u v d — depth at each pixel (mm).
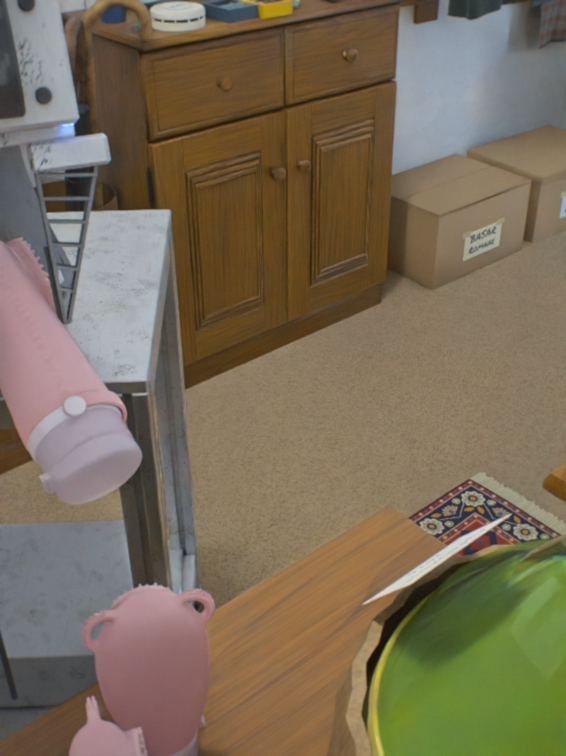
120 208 1980
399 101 2680
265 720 555
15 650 1184
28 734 547
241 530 1743
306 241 2182
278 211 2081
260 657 595
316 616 624
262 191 2025
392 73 2136
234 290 2083
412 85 2687
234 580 1634
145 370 876
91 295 1004
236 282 2076
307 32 1919
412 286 2574
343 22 1974
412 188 2590
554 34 2908
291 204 2099
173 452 1382
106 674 470
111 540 1356
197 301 2033
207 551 1696
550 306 2473
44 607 1246
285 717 557
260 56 1866
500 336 2341
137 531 966
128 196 1933
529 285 2576
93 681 1207
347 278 2337
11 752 537
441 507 1787
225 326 2125
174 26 1731
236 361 2217
